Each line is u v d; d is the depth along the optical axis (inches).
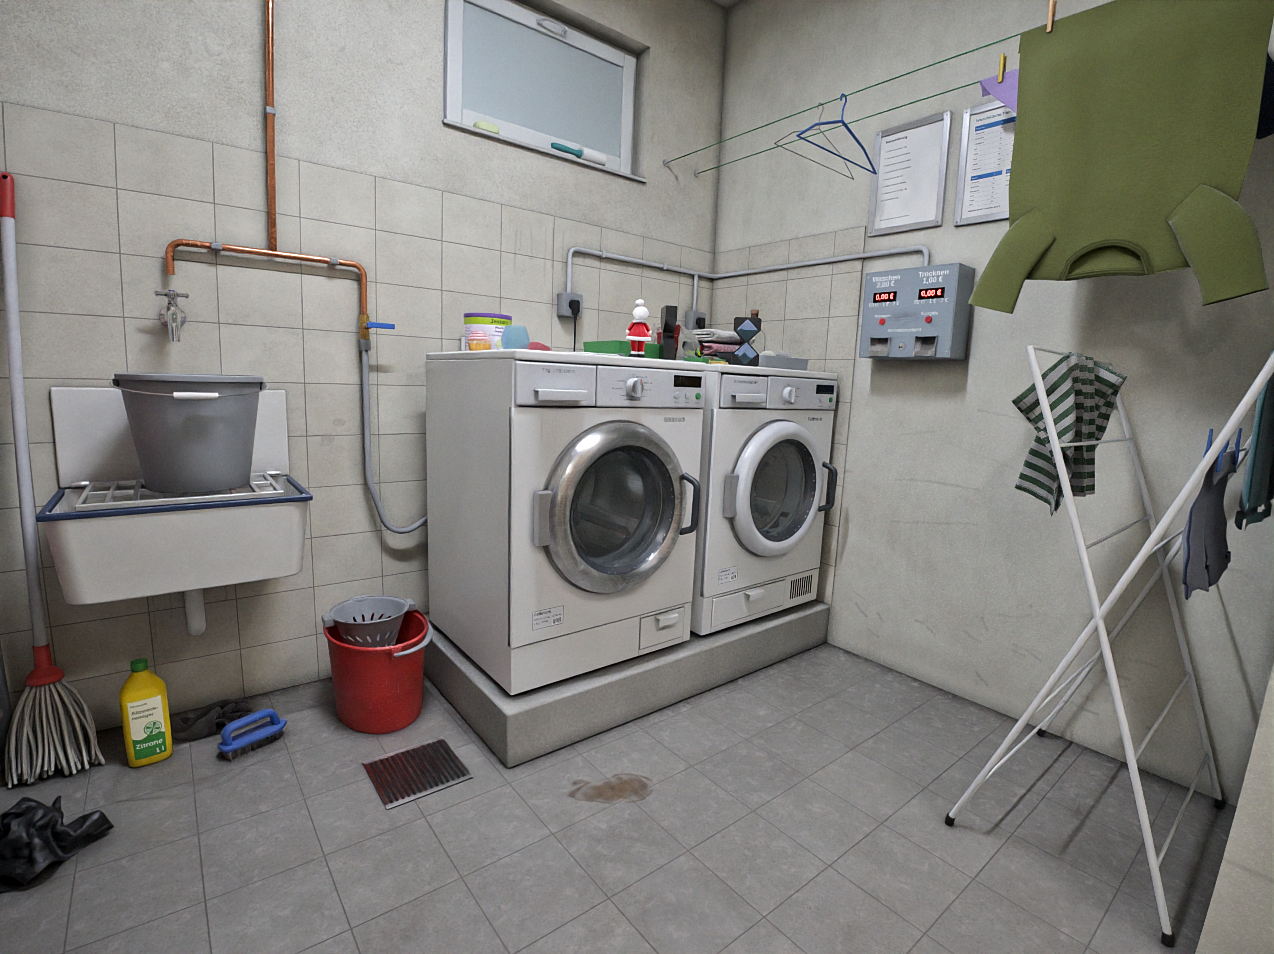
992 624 70.42
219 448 52.16
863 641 84.17
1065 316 62.52
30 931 36.36
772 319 92.70
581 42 82.55
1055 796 55.06
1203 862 46.62
